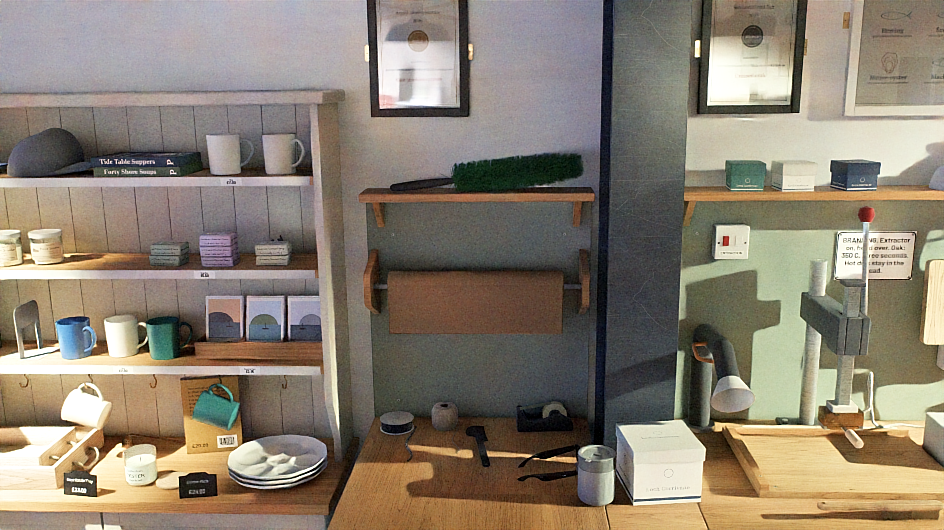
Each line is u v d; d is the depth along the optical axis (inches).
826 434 86.74
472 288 85.50
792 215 87.37
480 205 88.68
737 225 87.09
